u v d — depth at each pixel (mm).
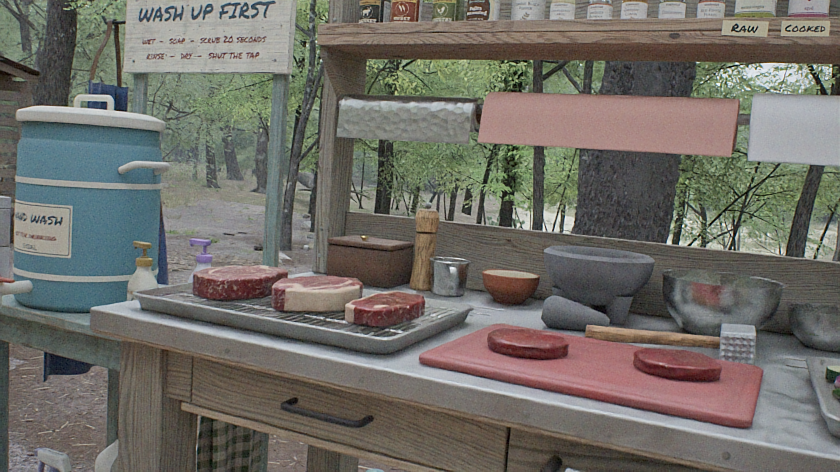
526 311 1376
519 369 910
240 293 1174
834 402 890
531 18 1410
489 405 854
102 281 1575
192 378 1112
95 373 3771
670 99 1294
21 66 8687
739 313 1176
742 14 1233
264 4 1759
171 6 1884
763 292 1174
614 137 1307
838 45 1130
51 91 7898
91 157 1539
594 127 1324
